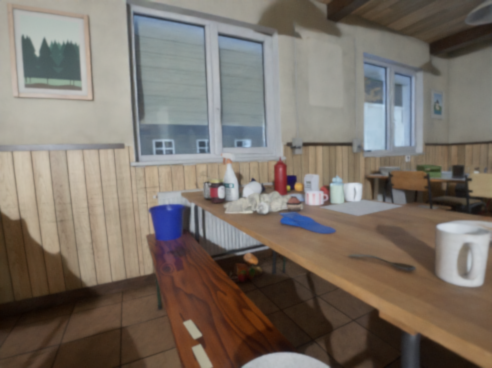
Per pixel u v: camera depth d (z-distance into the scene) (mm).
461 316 319
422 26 2939
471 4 2462
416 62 3291
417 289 395
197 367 577
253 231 768
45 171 1543
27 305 1532
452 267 399
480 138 3441
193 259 1245
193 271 1108
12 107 1441
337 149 2696
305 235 708
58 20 1501
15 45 1413
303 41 2396
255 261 2129
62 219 1603
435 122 3604
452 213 875
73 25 1541
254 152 2312
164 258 1268
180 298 887
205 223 1967
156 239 1586
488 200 3180
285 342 652
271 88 2350
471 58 3443
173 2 1825
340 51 2628
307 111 2473
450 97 3745
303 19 2380
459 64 3588
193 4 1894
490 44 3225
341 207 1065
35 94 1472
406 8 2561
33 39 1451
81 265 1670
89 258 1690
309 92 2470
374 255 543
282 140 2359
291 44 2335
